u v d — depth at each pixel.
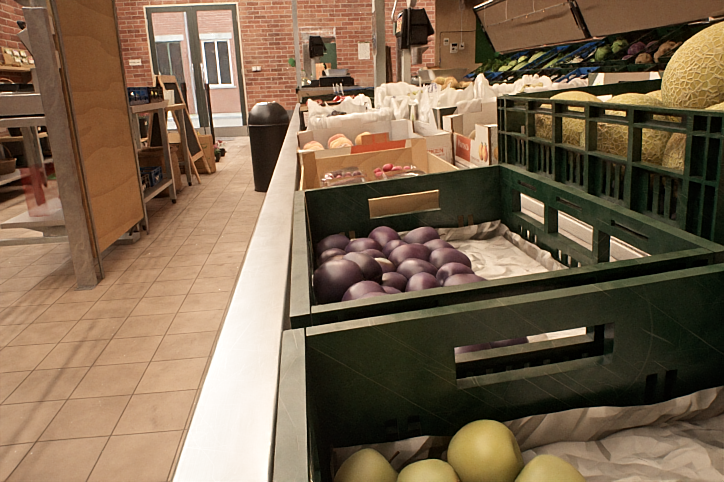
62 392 1.608
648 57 4.196
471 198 0.714
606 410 0.317
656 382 0.327
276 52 9.406
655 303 0.309
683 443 0.308
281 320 0.464
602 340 0.346
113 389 1.618
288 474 0.188
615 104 0.640
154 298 2.318
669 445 0.307
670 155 0.576
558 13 6.040
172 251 2.982
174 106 4.382
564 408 0.323
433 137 1.281
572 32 6.001
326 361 0.295
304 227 0.510
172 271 2.654
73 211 2.371
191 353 1.824
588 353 0.357
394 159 1.228
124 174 2.998
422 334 0.297
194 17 9.098
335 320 0.328
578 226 0.726
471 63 8.610
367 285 0.428
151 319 2.107
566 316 0.305
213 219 3.675
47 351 1.870
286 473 0.188
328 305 0.325
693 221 0.540
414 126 1.824
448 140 1.287
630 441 0.318
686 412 0.323
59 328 2.053
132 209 3.098
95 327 2.052
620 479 0.290
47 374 1.715
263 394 0.354
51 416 1.488
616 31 5.198
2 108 2.302
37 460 1.310
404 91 2.661
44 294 2.410
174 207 4.095
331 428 0.308
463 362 0.339
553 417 0.315
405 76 3.462
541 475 0.254
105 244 2.657
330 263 0.475
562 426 0.318
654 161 0.690
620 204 0.674
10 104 2.300
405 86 2.657
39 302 2.318
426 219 0.715
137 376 1.689
